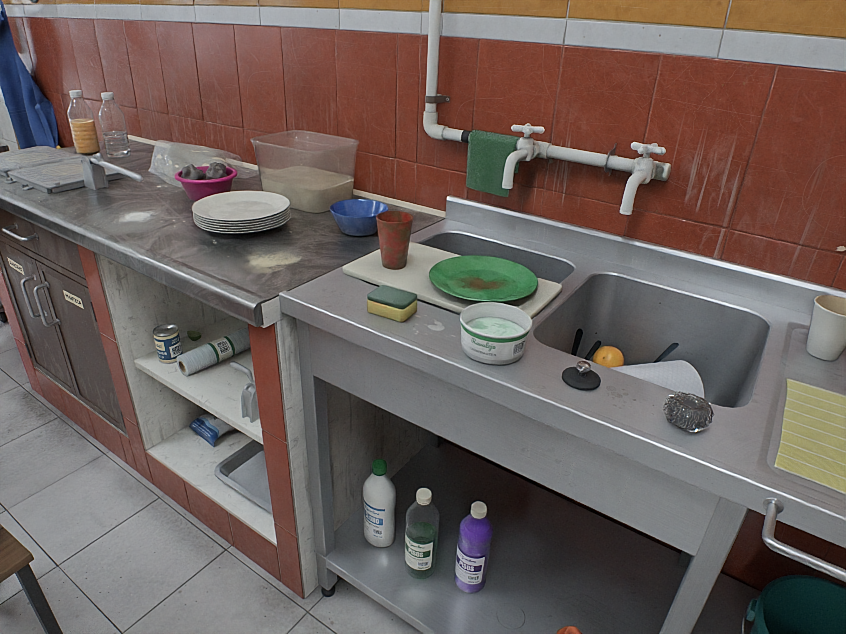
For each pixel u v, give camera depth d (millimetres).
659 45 1070
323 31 1508
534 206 1351
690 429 744
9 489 1765
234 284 1097
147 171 1802
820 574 1277
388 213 1156
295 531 1358
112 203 1508
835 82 936
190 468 1686
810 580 1104
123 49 2050
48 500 1735
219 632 1393
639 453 743
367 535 1443
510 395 833
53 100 2496
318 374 1131
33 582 1118
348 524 1503
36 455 1906
